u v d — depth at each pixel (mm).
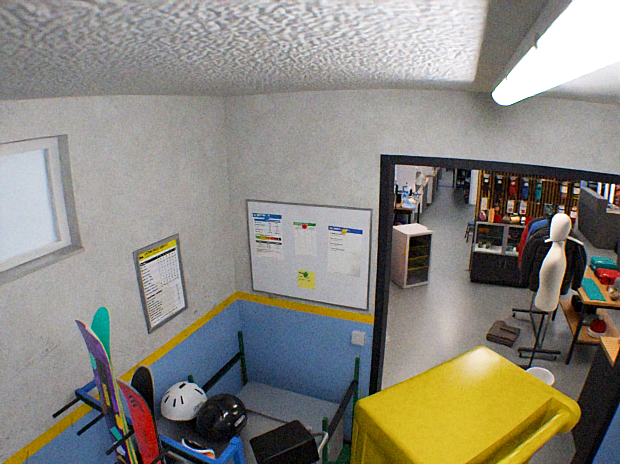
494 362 1708
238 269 2611
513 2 388
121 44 596
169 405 1685
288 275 2451
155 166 1822
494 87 1196
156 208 1864
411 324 4566
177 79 1219
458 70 1064
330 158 2140
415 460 1197
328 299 2386
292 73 1254
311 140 2153
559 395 1410
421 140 1922
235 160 2381
